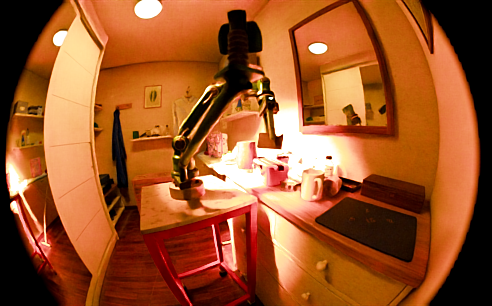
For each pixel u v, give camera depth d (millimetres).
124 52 1258
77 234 497
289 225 420
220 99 226
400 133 349
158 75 1901
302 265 359
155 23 954
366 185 407
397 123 356
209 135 1554
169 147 2164
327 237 272
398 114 343
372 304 111
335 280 238
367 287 149
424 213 176
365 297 140
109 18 528
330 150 709
